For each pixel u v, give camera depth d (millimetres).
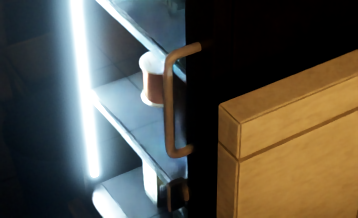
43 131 1816
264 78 762
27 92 1941
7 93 2223
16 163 1651
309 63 788
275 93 618
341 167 698
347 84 636
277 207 676
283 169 650
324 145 664
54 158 1869
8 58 2124
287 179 661
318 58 791
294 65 777
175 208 851
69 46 1071
